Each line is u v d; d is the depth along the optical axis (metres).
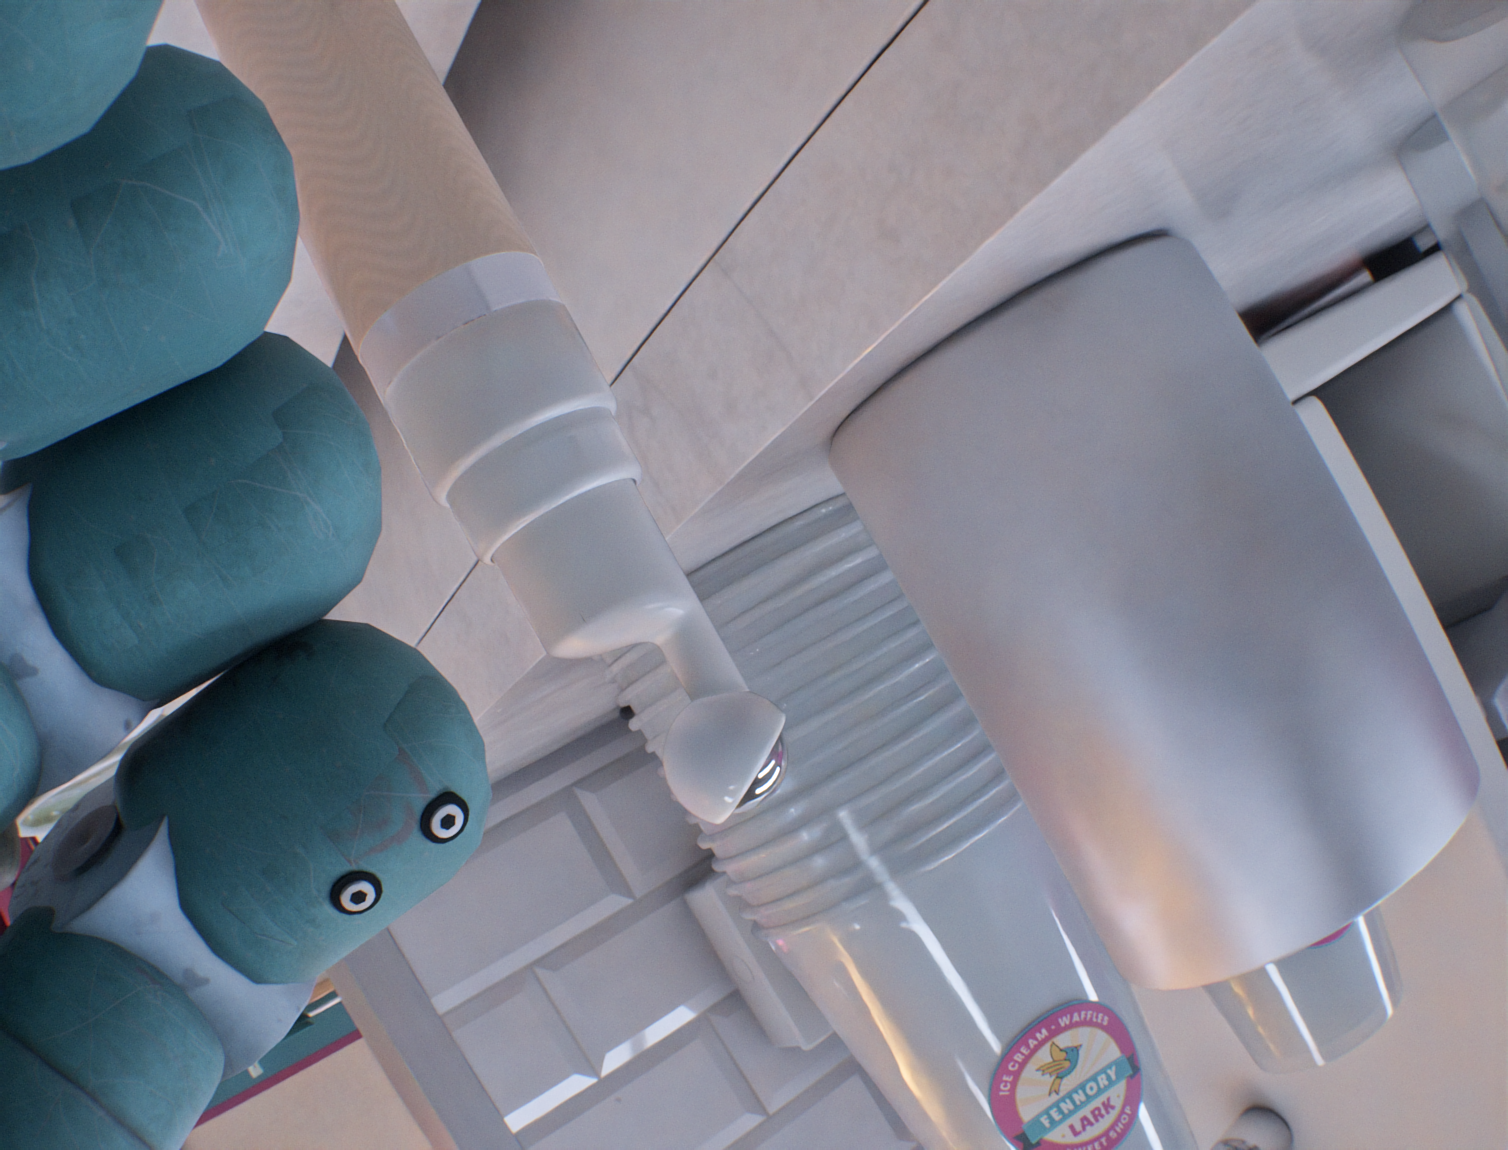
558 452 0.107
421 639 0.373
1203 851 0.198
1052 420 0.199
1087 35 0.135
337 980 0.675
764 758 0.107
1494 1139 0.449
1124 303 0.200
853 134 0.169
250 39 0.111
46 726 0.070
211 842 0.074
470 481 0.108
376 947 0.641
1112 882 0.214
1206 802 0.196
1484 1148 0.455
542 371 0.107
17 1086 0.061
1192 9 0.123
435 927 0.662
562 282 0.239
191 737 0.077
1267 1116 0.551
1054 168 0.147
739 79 0.182
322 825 0.076
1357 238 0.428
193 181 0.058
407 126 0.109
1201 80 0.135
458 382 0.106
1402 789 0.192
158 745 0.078
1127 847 0.207
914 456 0.212
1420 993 0.463
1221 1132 0.589
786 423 0.205
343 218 0.108
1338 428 0.638
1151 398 0.197
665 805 0.753
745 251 0.196
